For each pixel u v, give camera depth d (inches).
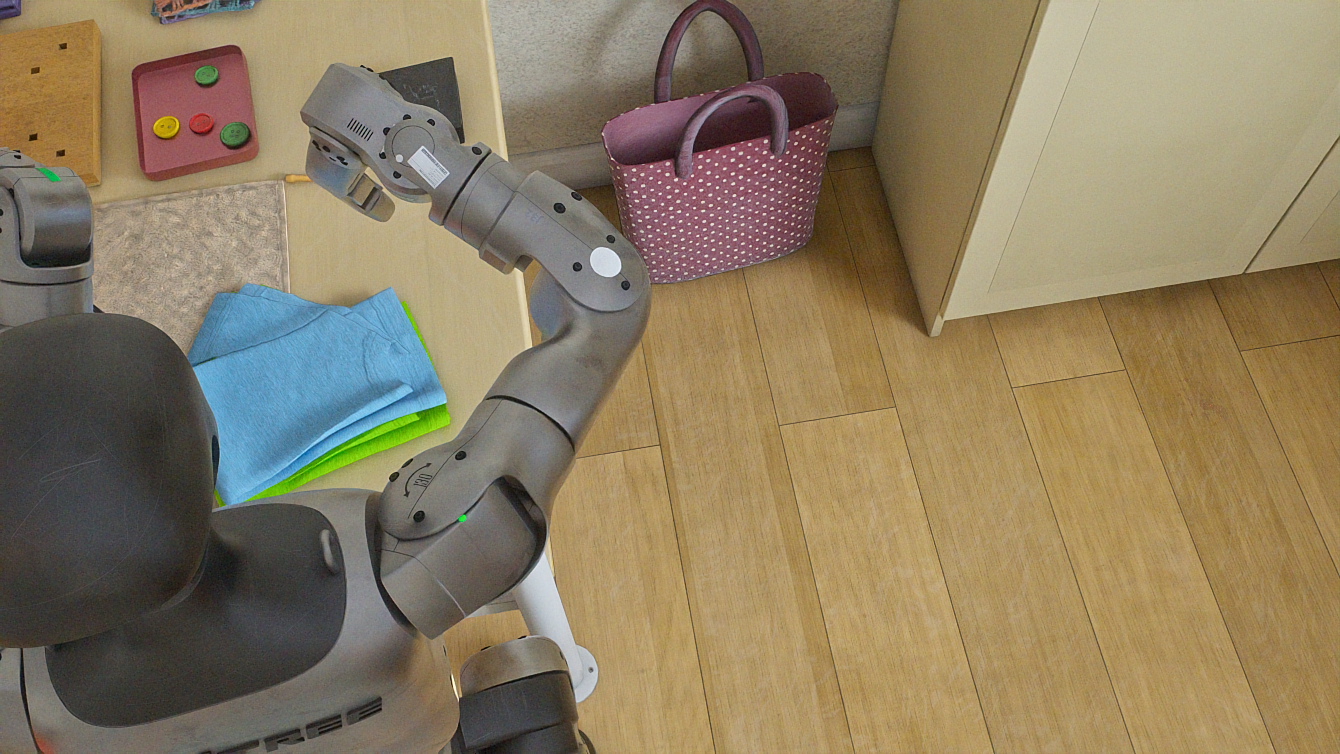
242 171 43.95
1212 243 72.69
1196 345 78.23
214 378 38.98
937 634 69.81
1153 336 78.61
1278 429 75.33
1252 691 67.89
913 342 78.82
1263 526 72.40
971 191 66.01
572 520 73.60
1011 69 57.48
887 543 72.45
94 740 24.62
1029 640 69.52
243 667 24.33
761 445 75.64
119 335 20.46
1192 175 65.86
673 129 74.89
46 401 18.99
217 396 38.70
